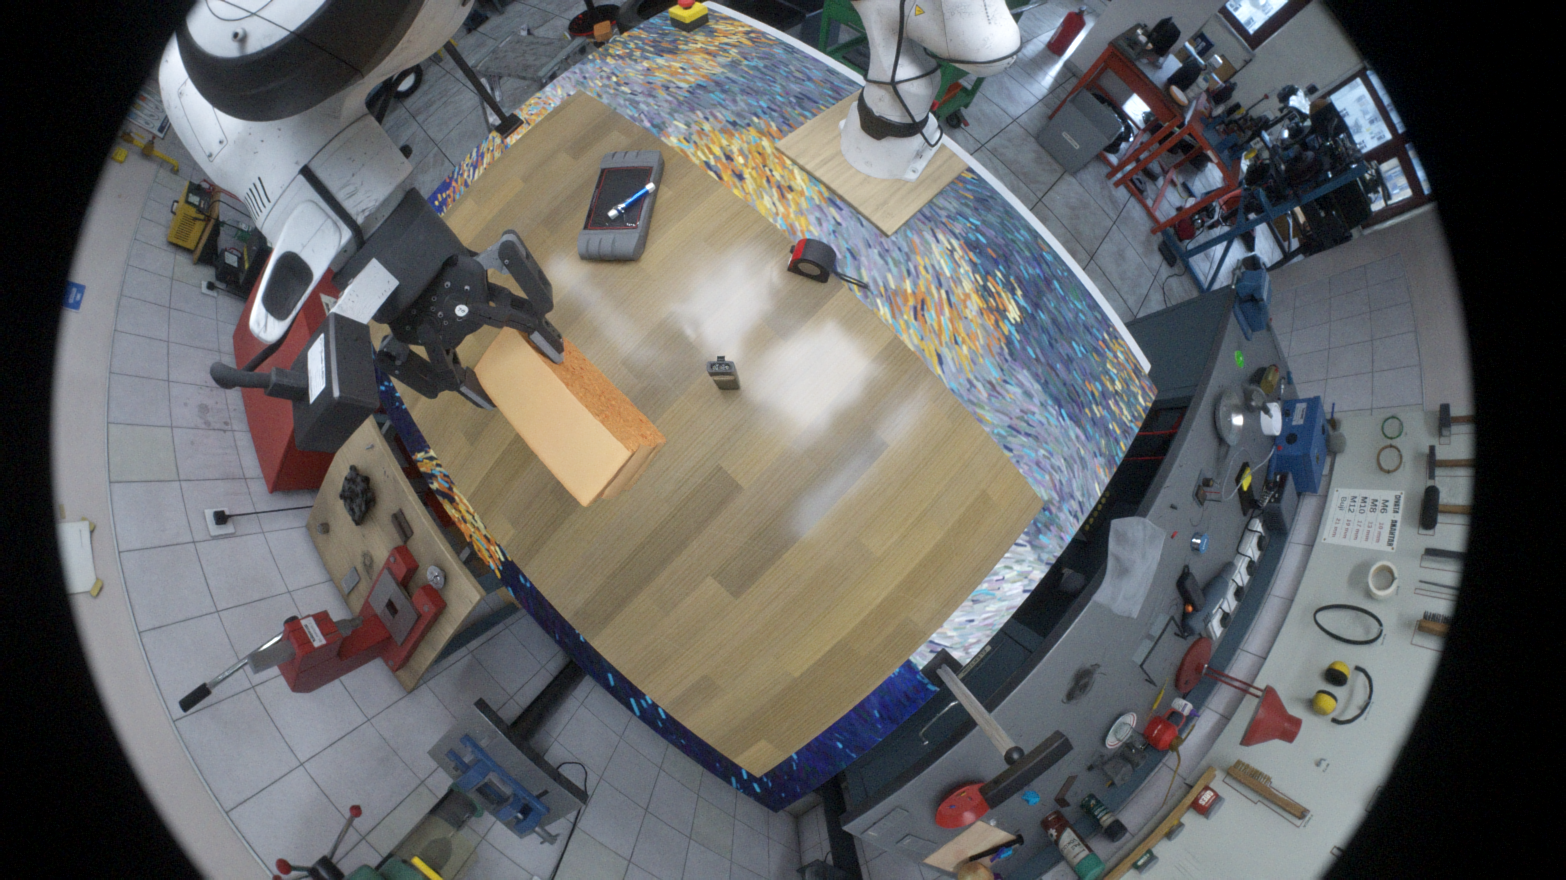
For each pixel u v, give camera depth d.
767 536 0.637
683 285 0.651
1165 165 1.588
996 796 0.314
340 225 0.113
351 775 0.391
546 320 0.268
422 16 0.061
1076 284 0.653
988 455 0.641
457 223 0.660
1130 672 0.623
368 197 0.119
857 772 0.793
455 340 0.227
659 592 0.634
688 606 0.633
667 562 0.636
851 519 0.638
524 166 0.663
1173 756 0.520
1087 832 0.544
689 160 0.661
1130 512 1.263
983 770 0.618
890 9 0.318
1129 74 0.977
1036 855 0.596
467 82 1.610
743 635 0.631
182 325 0.406
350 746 0.444
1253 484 0.637
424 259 0.165
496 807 0.477
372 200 0.121
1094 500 0.638
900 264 0.653
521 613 1.389
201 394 0.466
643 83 0.671
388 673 0.695
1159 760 0.543
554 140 0.665
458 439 0.643
